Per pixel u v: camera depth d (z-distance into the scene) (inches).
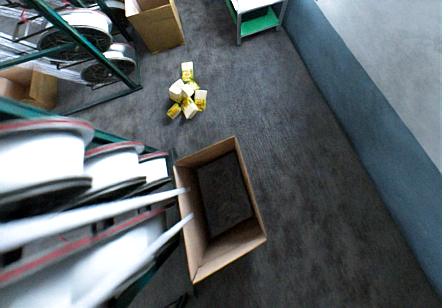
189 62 99.35
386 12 52.49
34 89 81.04
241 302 60.61
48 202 26.00
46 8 49.33
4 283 17.07
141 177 41.51
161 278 62.91
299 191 75.31
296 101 93.30
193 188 66.97
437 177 51.66
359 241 68.29
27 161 22.63
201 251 54.74
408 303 61.13
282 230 69.41
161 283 62.35
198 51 106.46
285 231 69.29
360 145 78.14
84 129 28.90
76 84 95.65
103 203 39.35
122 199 51.98
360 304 60.84
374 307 60.58
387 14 52.38
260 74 100.14
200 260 51.20
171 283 62.39
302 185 76.31
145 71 99.84
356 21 62.93
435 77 45.52
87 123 29.48
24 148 23.03
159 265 49.27
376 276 64.01
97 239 32.24
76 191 27.74
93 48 66.13
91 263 31.02
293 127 87.24
